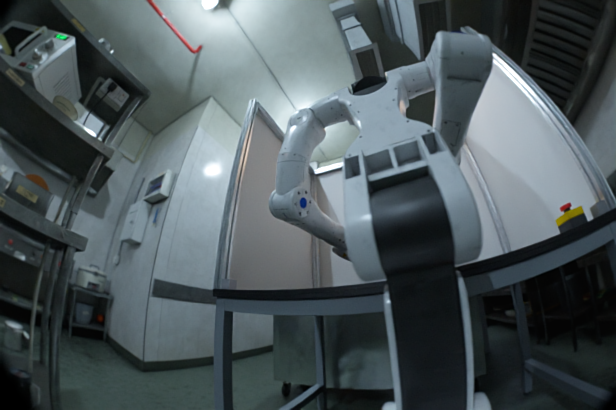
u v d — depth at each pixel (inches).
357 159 17.35
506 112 28.60
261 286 34.84
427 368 9.13
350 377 42.55
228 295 23.94
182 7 65.22
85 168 24.82
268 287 36.52
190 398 35.04
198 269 80.31
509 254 13.83
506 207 36.61
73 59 17.22
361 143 17.26
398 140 15.56
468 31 28.41
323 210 64.45
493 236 40.62
